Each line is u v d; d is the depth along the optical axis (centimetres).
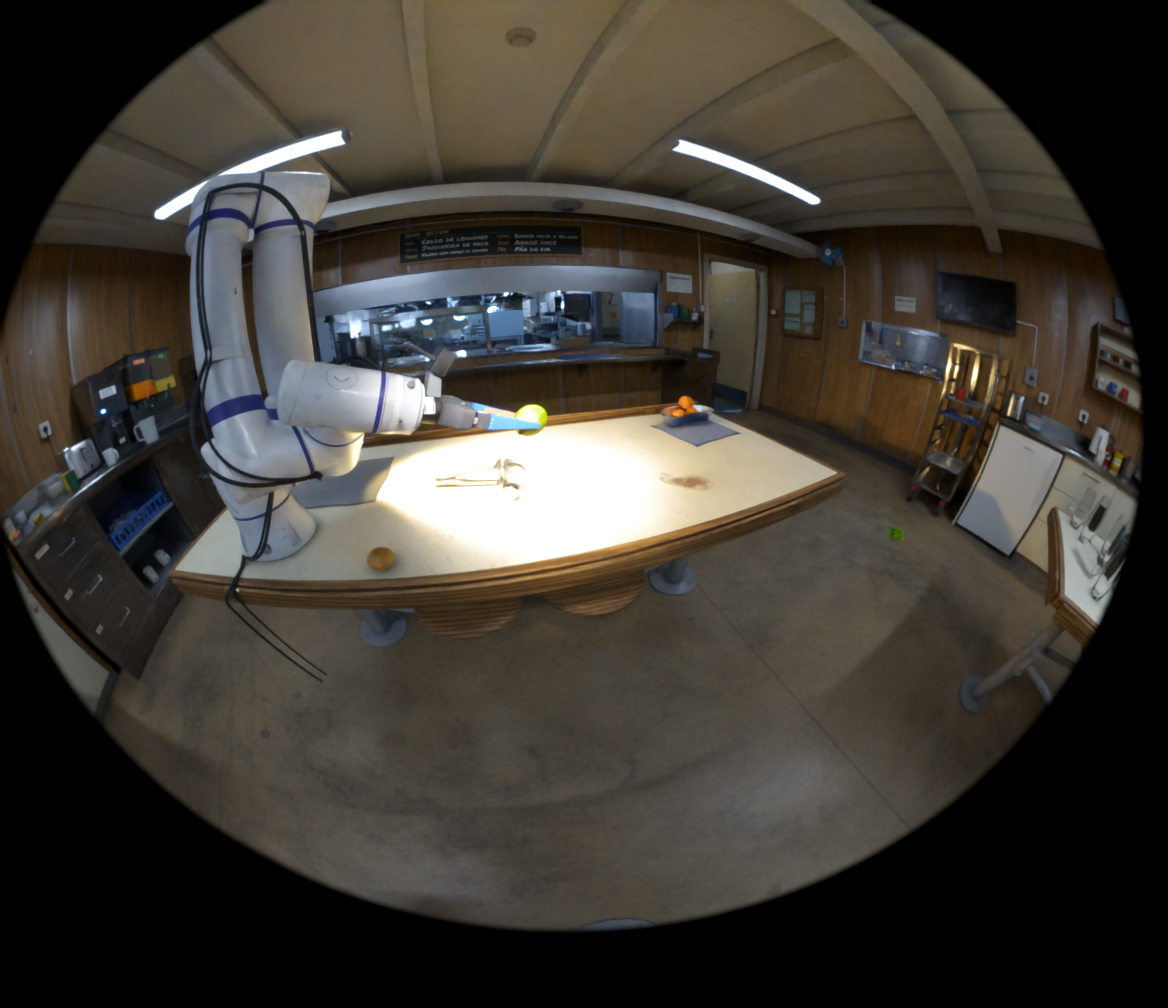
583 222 232.8
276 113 33.4
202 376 23.8
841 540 128.6
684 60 41.8
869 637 67.7
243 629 72.1
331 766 30.3
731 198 185.2
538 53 43.5
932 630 53.0
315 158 79.0
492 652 91.6
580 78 57.0
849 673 56.6
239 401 29.1
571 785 40.0
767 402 350.8
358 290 209.2
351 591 42.2
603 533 58.8
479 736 56.6
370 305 221.8
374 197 124.4
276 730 34.3
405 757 43.4
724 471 79.8
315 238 165.2
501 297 1063.6
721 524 58.6
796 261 252.9
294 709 46.9
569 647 94.6
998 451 73.9
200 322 22.7
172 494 87.0
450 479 78.6
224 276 25.4
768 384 344.0
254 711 37.1
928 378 148.3
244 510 40.4
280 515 47.1
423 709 63.8
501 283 243.1
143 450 68.0
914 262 129.3
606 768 45.7
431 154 104.4
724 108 64.8
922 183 53.5
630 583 77.7
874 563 105.1
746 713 56.8
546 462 90.1
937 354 260.0
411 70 37.1
